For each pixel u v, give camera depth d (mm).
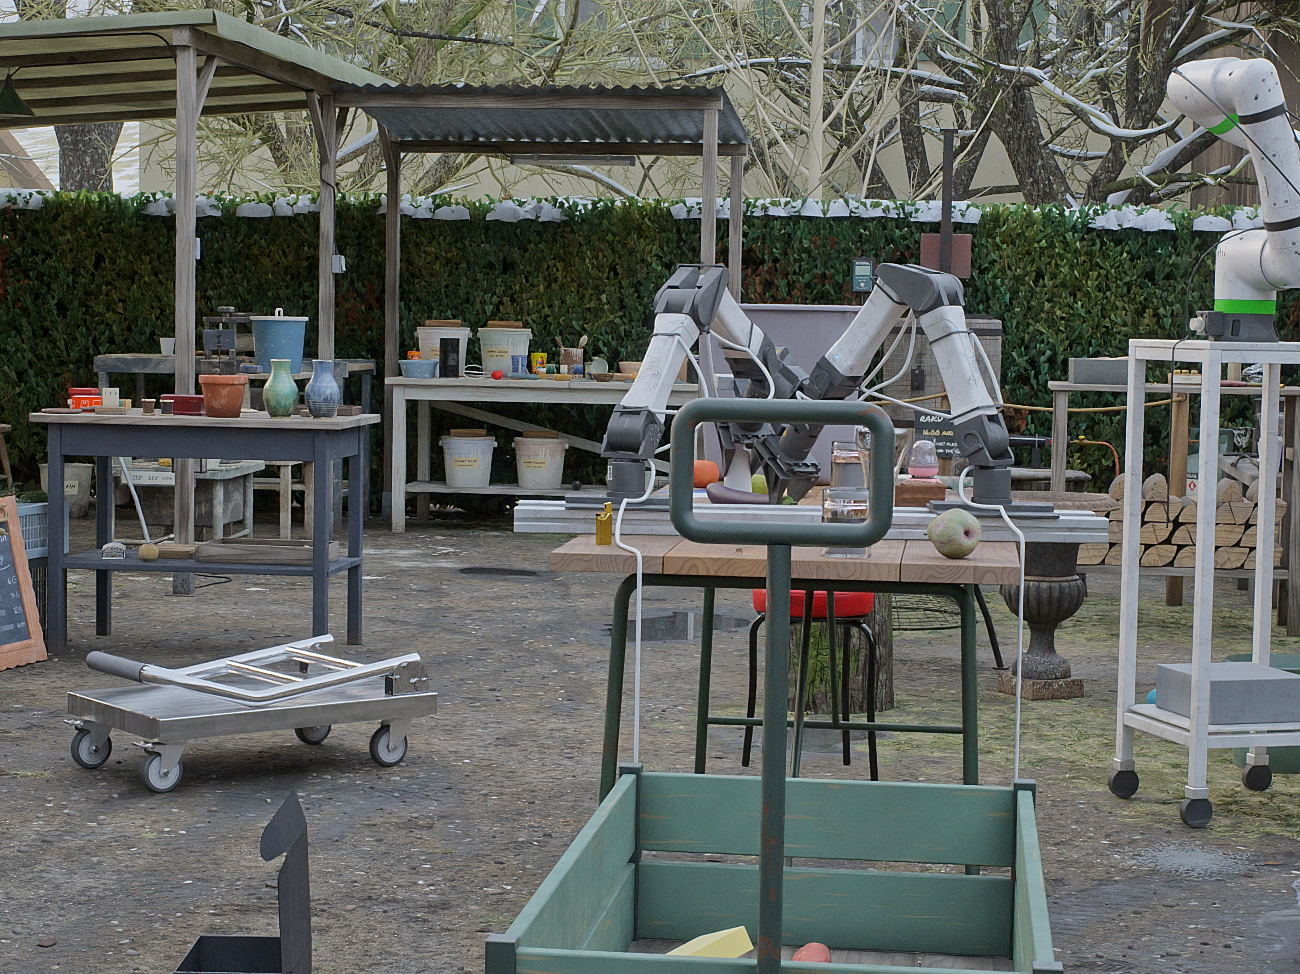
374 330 13167
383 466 13202
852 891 3181
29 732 6496
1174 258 12603
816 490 5159
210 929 4503
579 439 12787
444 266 13082
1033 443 11982
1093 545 9036
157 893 4767
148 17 9343
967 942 3167
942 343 4172
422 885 4873
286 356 11253
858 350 4276
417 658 6105
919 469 4600
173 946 4380
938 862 3165
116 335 13308
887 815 3169
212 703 5900
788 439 4378
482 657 7978
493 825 5446
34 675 7472
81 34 9488
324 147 11440
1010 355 12742
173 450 7852
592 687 7441
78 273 13315
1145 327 12627
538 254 13013
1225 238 5628
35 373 13574
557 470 12435
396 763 6120
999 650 7981
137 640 8276
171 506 10538
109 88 11665
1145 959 4415
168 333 13251
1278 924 4688
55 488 7898
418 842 5260
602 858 2910
